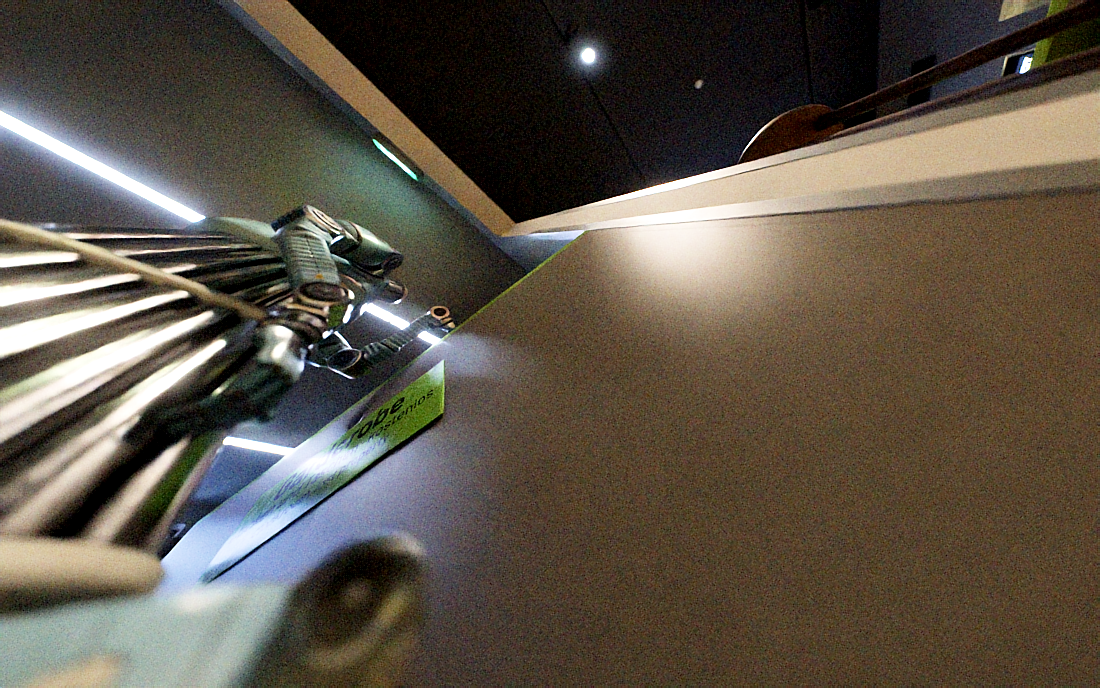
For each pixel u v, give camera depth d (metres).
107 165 1.646
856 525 0.119
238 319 0.359
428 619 0.199
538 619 0.160
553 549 0.184
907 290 0.176
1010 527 0.099
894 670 0.092
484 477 0.272
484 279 2.756
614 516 0.177
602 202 0.869
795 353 0.187
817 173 0.324
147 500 0.169
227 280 0.387
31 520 0.132
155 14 1.436
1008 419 0.116
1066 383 0.115
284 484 0.616
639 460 0.195
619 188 4.207
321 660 0.091
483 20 2.832
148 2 1.412
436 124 3.152
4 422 0.151
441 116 3.129
